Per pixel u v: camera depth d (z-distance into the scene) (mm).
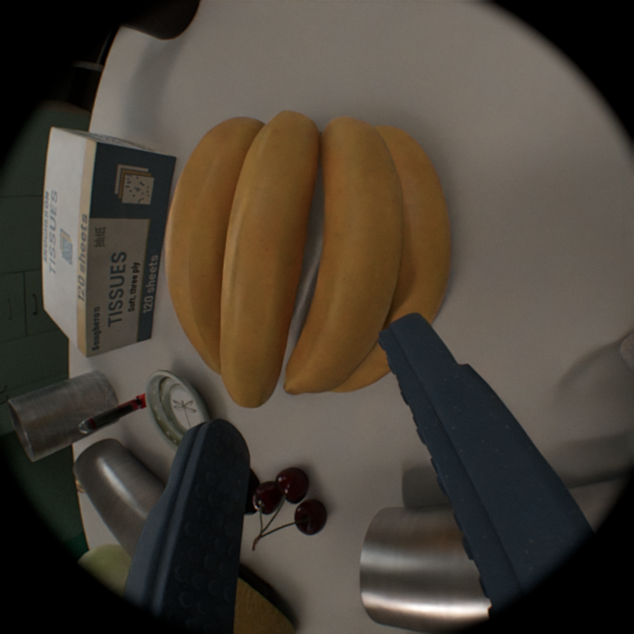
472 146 151
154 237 272
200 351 181
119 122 286
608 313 136
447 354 54
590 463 150
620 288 131
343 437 228
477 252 161
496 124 144
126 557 435
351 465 230
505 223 152
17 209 1248
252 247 120
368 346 142
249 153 126
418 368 53
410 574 142
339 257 122
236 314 131
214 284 150
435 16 143
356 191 120
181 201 135
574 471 155
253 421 272
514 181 146
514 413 167
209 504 62
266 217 118
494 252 157
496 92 140
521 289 154
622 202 124
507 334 162
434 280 145
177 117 245
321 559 270
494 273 159
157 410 319
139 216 250
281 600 322
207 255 142
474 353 172
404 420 201
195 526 55
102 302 256
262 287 126
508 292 158
